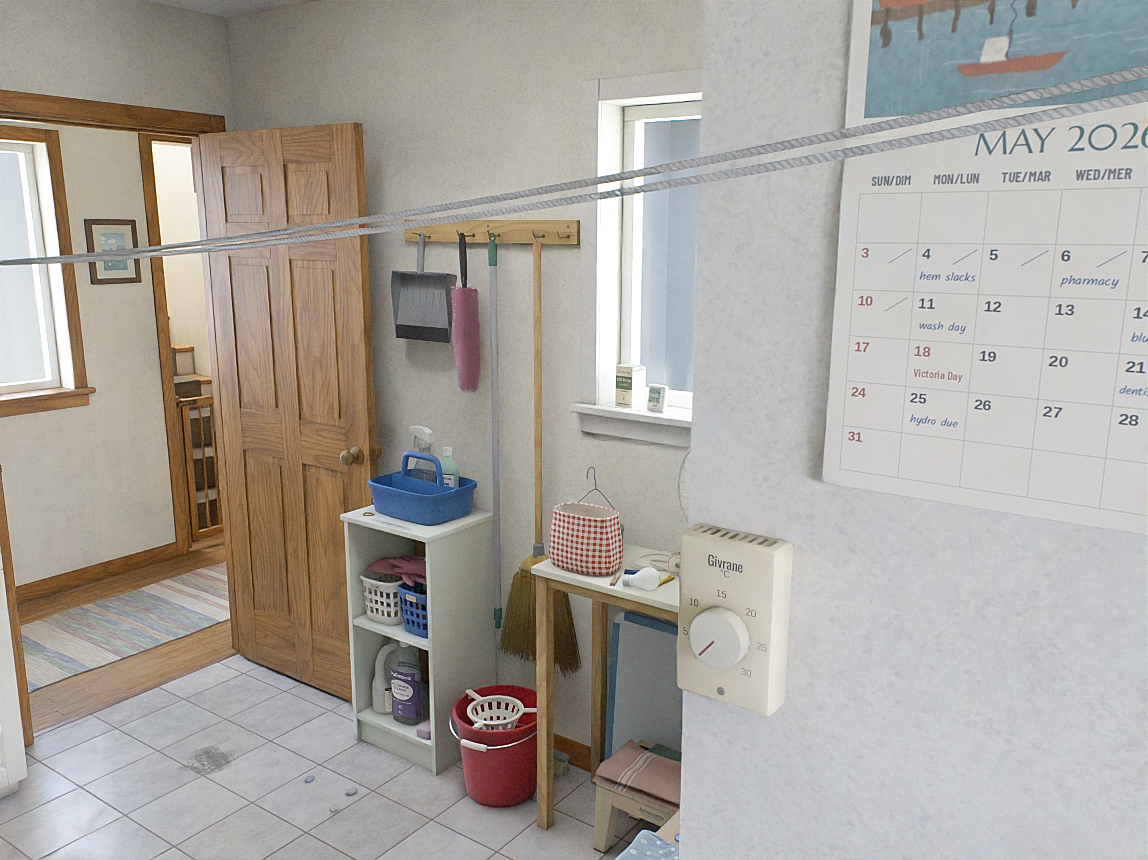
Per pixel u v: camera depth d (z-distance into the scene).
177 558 5.023
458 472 3.099
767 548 0.630
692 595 0.667
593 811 2.872
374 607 3.125
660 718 2.823
